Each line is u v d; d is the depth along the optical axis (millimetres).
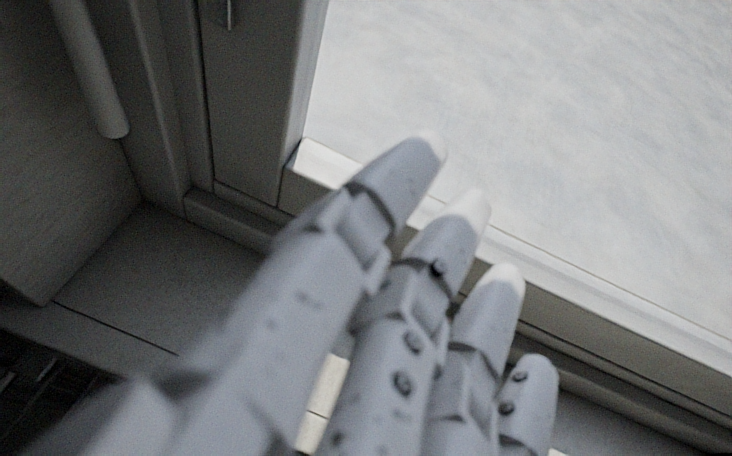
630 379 304
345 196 59
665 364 269
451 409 63
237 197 278
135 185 281
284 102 191
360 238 59
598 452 307
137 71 187
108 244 276
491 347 76
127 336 250
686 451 332
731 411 292
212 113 215
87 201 238
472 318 80
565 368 301
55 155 199
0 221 185
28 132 178
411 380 52
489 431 68
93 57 157
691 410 312
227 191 276
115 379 300
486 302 83
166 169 252
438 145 82
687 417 312
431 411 65
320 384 271
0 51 151
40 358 290
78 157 215
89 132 214
